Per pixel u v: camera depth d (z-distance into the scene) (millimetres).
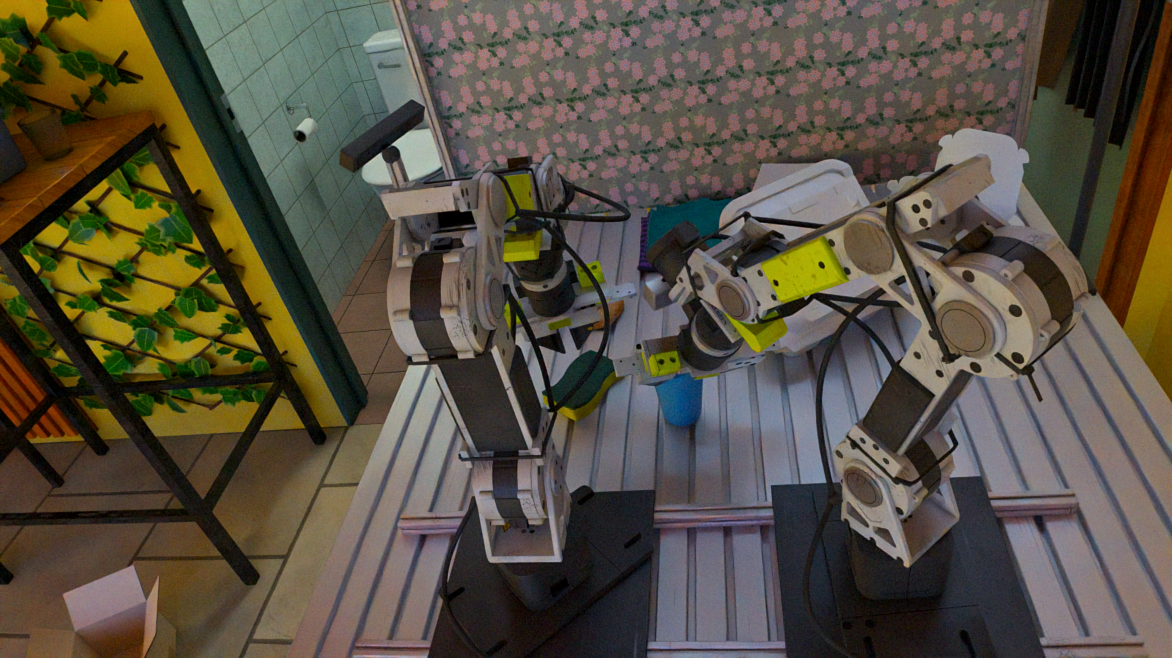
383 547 948
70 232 2034
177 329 2238
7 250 1385
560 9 1261
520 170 775
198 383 2300
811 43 1253
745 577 824
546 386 726
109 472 2502
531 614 795
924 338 541
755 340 738
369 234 3369
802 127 1345
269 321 2215
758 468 952
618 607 794
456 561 878
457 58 1332
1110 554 764
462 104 1385
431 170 2795
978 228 505
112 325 2292
